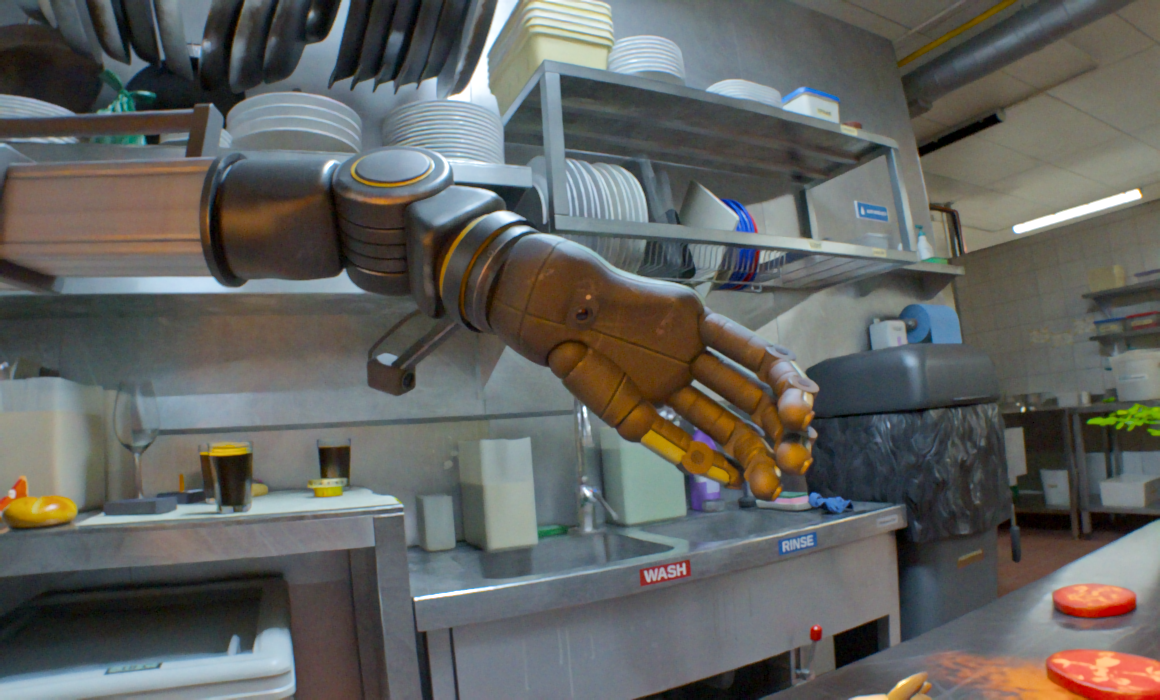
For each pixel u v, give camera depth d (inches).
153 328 53.15
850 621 54.37
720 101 62.74
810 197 88.61
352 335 61.13
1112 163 167.56
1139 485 131.09
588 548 60.58
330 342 60.13
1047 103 130.61
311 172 13.45
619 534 60.26
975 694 7.32
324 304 55.56
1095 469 160.27
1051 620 9.32
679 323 12.47
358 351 61.19
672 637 46.50
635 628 45.32
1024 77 119.22
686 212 71.48
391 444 60.44
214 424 54.55
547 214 58.10
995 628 9.45
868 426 63.63
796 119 67.27
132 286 39.08
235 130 47.51
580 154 74.84
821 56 97.19
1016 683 7.40
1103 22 98.38
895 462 60.35
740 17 90.36
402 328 63.35
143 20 42.83
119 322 51.86
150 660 33.40
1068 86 122.31
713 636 48.03
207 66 46.19
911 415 59.20
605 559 60.76
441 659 39.55
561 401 69.64
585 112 63.81
